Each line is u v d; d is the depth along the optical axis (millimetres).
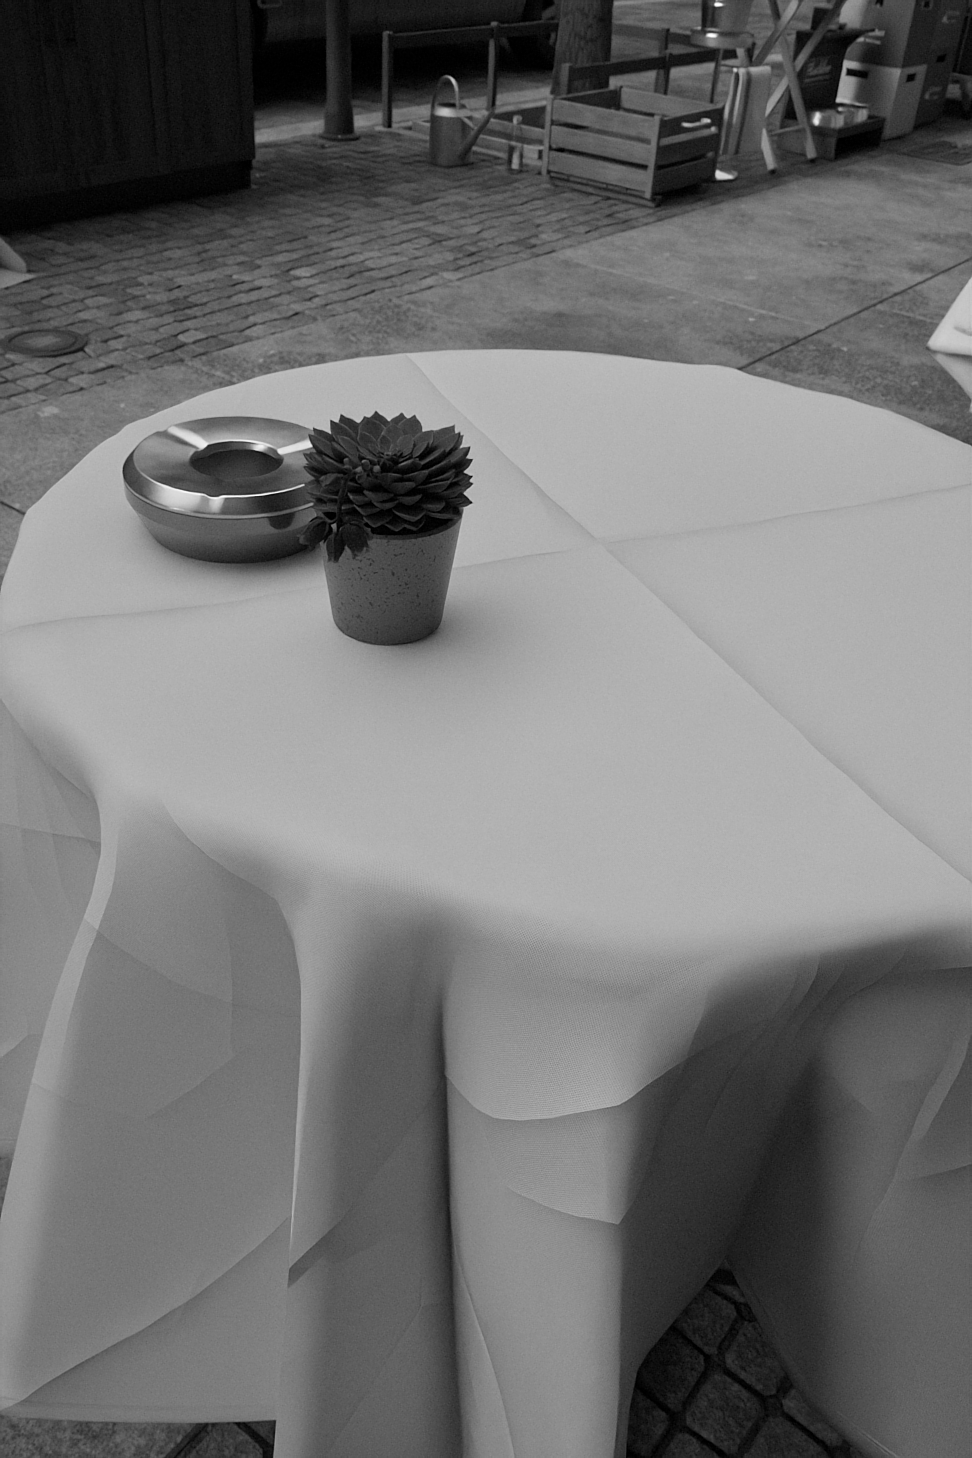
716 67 4819
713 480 778
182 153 4073
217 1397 740
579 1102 453
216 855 483
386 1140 522
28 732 562
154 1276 634
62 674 555
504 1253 507
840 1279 593
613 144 4475
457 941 460
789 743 553
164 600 618
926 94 6177
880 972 475
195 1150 579
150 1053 539
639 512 734
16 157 3648
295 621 611
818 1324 629
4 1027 699
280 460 680
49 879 627
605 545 697
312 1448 596
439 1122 553
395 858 463
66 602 606
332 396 848
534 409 855
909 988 488
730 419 861
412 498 547
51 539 656
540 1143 466
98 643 578
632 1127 451
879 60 5739
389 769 517
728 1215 651
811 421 861
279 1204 626
